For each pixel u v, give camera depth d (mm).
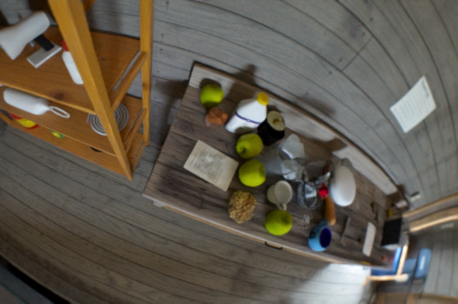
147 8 491
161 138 1506
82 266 1327
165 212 1468
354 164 622
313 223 574
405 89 168
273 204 607
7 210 1463
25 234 1399
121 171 1457
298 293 1161
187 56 674
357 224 545
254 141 592
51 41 674
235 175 646
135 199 1504
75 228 1427
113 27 662
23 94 971
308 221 576
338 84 422
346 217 564
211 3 435
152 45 670
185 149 679
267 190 609
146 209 1478
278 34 420
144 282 1288
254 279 1257
